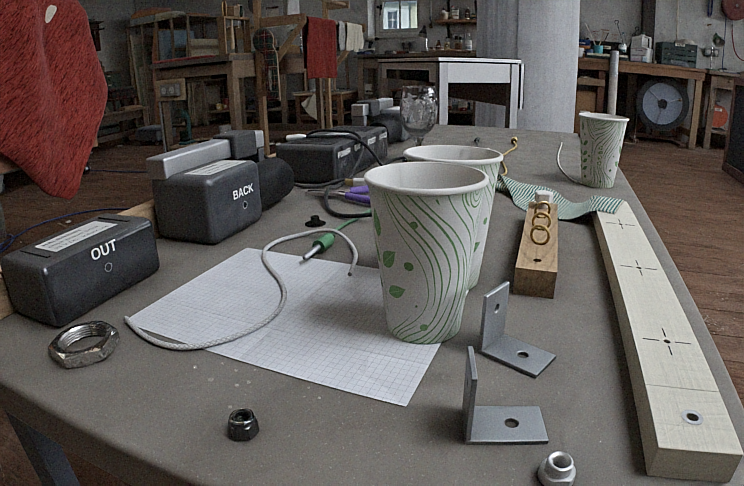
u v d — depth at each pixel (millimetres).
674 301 320
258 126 4238
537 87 2483
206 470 214
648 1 4497
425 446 232
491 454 224
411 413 256
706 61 4592
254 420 237
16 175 3964
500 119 2650
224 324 346
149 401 262
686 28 4550
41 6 1178
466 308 365
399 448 231
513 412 248
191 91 6231
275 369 294
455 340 324
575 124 4865
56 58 1314
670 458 192
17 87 1155
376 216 297
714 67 4518
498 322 312
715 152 4380
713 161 3896
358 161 759
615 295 362
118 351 310
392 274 304
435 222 277
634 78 4977
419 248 285
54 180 1368
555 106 2533
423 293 300
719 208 2497
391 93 6082
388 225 289
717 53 4460
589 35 4990
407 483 209
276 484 208
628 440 224
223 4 3016
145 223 414
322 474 215
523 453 223
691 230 2143
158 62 3303
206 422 247
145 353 309
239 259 461
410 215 277
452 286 302
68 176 1422
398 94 6055
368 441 236
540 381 277
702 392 224
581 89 5248
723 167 3521
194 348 312
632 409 246
